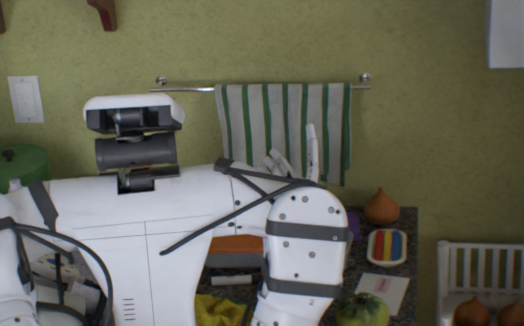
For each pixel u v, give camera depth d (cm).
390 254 213.7
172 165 149.4
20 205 145.6
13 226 140.2
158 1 223.0
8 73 238.3
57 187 147.2
